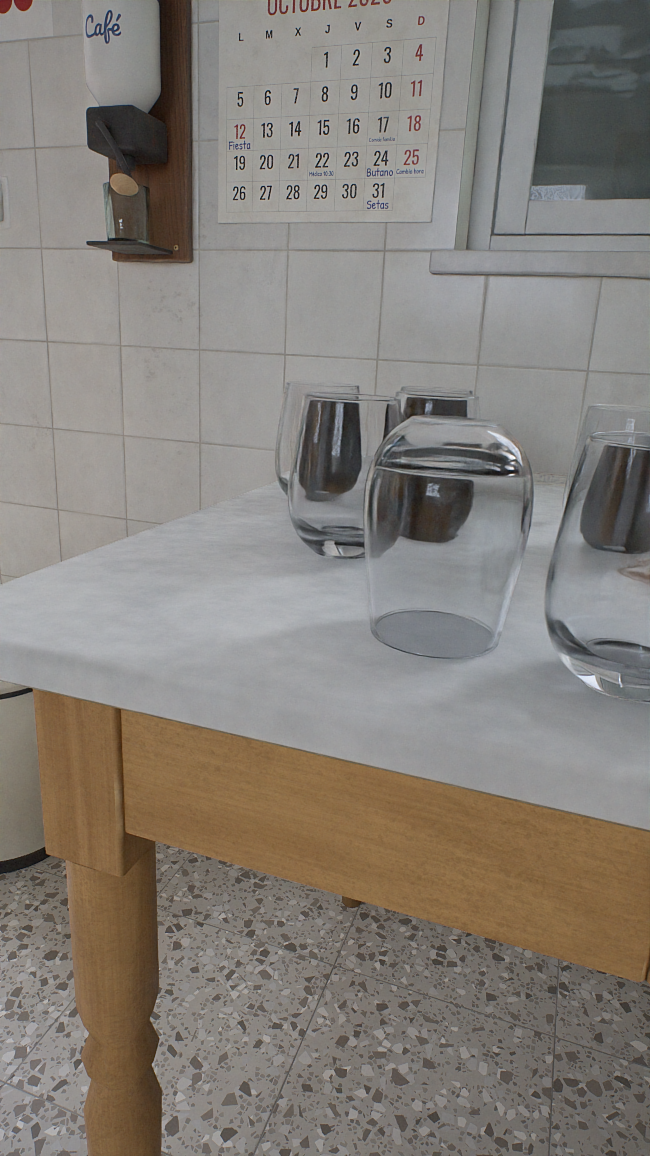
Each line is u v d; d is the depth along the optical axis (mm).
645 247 1008
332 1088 927
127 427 1249
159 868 1299
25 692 1197
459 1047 991
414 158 983
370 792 373
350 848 386
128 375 1221
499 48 1002
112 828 434
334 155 1016
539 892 356
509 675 355
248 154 1055
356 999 1056
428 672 353
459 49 935
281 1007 1037
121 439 1259
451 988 1083
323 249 1059
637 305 945
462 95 947
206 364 1169
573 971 1124
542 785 287
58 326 1241
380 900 389
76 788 436
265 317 1115
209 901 1228
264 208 1068
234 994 1054
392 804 370
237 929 1172
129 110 987
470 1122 894
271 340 1122
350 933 1176
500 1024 1028
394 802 369
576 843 342
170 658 354
